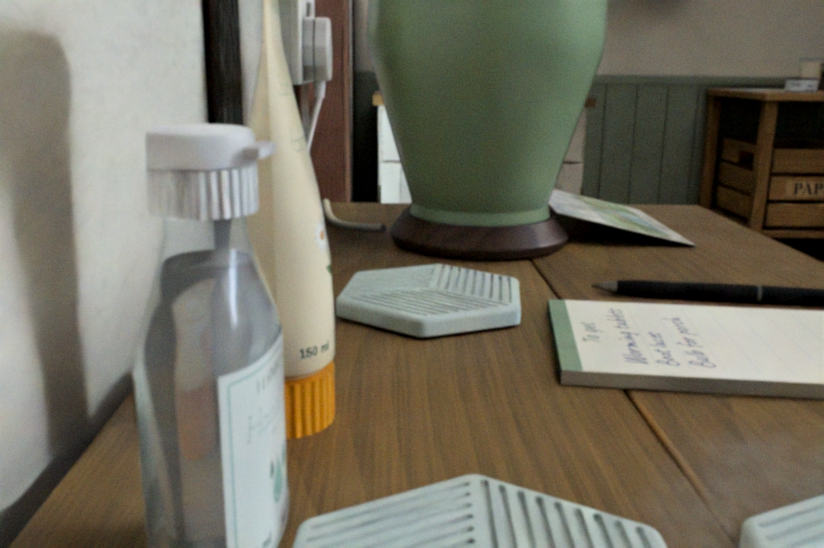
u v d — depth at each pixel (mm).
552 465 261
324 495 241
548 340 380
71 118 289
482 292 425
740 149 2539
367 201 2724
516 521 207
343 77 1995
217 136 172
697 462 264
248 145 177
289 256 258
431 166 531
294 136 252
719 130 2699
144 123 375
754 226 2345
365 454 267
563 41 487
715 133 2663
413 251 556
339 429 285
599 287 456
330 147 2034
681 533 224
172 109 423
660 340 361
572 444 276
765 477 255
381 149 2295
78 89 295
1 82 236
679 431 286
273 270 258
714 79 2652
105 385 325
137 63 364
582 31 494
